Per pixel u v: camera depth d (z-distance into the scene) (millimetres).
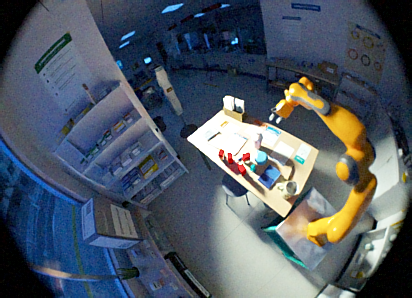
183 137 2448
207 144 1181
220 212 1382
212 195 1562
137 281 629
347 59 918
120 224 866
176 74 5930
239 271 831
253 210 1276
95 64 760
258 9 3729
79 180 1064
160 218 1506
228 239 1132
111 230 704
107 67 860
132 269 619
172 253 1015
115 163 1228
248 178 851
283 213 608
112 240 672
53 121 643
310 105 374
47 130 607
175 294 530
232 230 1193
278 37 1878
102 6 662
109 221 764
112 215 858
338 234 200
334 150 1281
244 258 926
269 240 977
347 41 687
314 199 592
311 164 729
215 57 3916
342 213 236
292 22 1358
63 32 332
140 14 1778
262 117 2213
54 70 462
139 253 829
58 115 672
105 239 615
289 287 472
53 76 480
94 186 1256
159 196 1753
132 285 534
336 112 272
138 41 5503
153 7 1708
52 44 307
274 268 726
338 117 265
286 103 606
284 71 2404
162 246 1123
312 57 1586
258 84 3055
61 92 617
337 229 218
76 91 738
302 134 1693
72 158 930
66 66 547
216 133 1222
